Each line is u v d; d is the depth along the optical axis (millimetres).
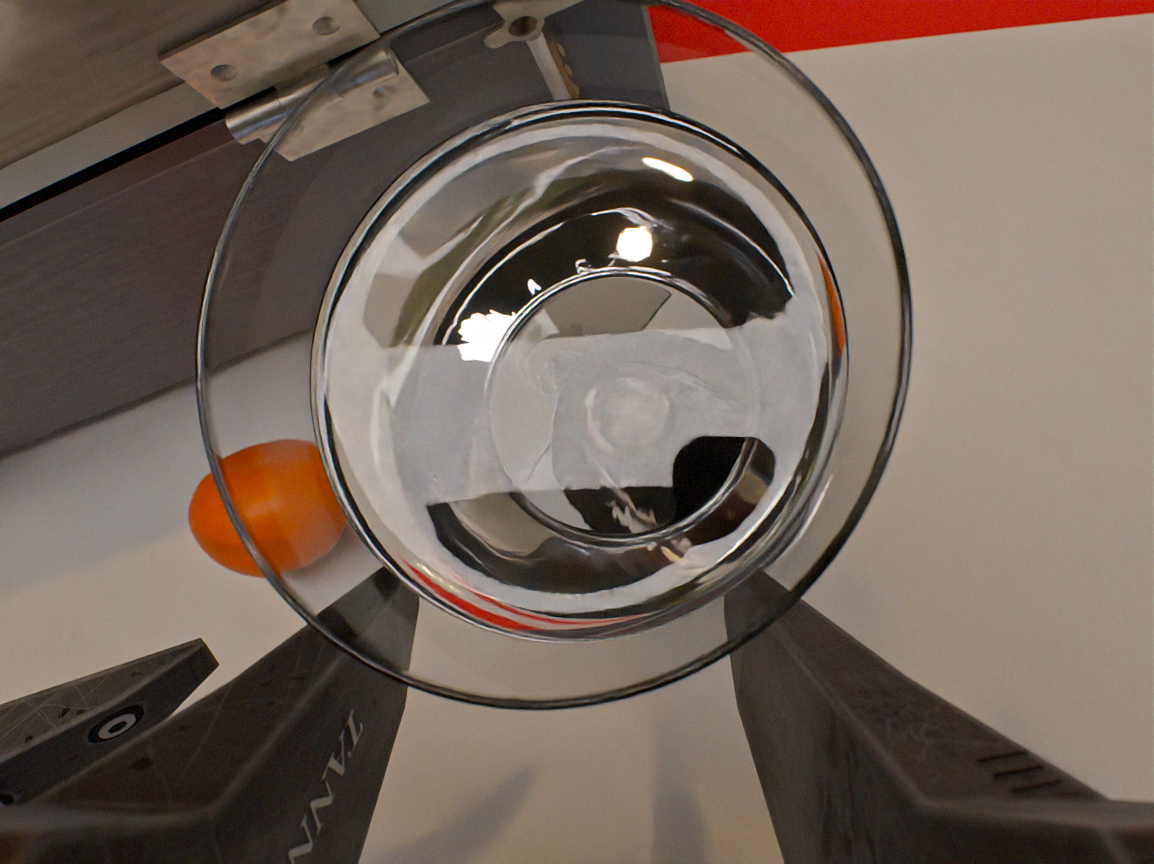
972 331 263
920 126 273
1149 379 250
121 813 62
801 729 93
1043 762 74
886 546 261
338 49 162
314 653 94
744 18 290
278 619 301
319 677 89
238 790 71
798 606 105
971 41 273
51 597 322
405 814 283
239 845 72
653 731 269
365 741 101
